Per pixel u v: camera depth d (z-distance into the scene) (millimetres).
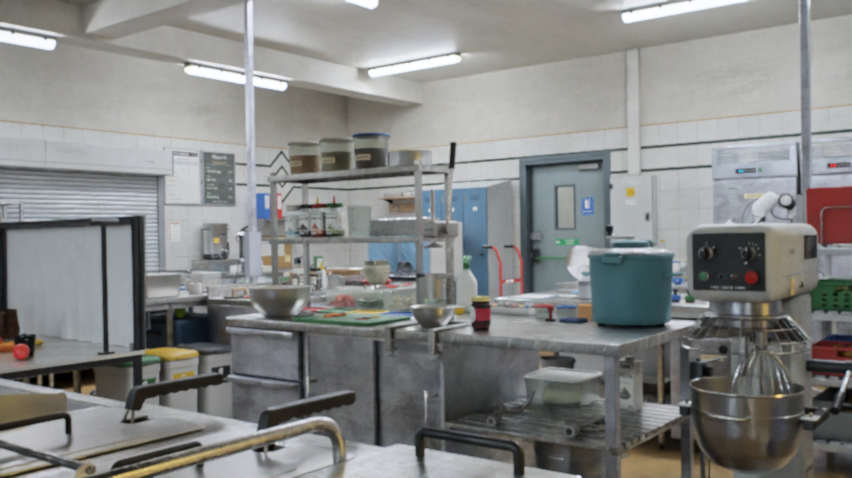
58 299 4722
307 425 1189
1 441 1102
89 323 4526
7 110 7458
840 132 7415
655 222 8419
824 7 7099
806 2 4914
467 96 9874
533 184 9463
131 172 8196
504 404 3179
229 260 9008
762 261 2467
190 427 1594
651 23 7539
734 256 2517
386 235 3850
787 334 2732
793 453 2558
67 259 4629
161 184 8666
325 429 1221
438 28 7583
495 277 9178
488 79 9688
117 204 8275
